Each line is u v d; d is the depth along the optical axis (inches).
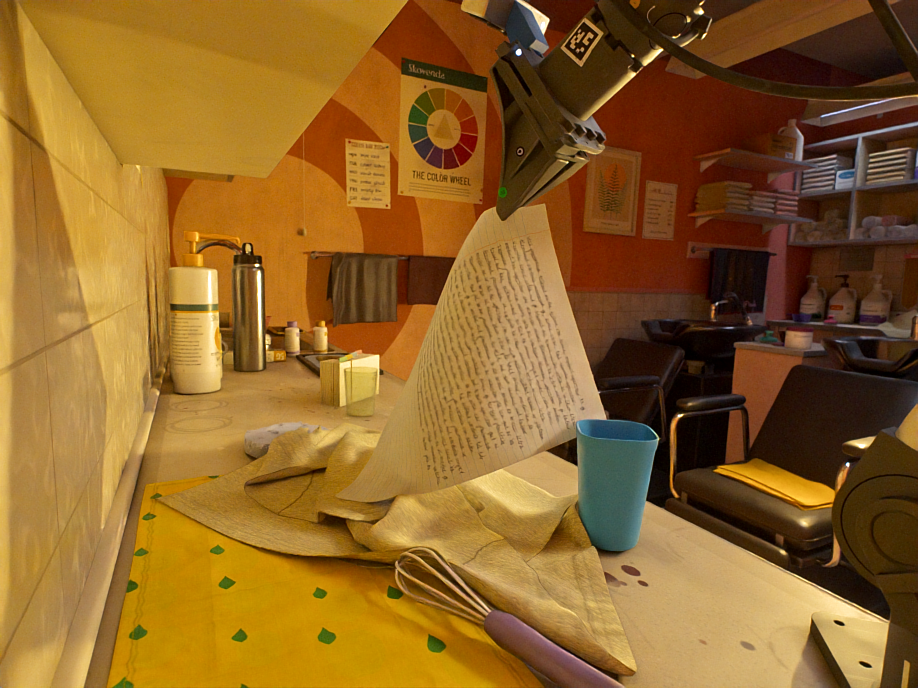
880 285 138.34
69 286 13.70
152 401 34.78
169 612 13.90
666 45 13.60
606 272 125.49
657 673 12.24
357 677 11.82
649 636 13.52
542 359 19.05
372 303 98.56
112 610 13.98
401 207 101.90
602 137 17.57
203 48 12.13
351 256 95.70
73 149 14.80
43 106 11.80
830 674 12.35
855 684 11.50
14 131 9.73
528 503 20.95
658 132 126.88
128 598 14.44
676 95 127.83
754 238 146.33
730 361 119.25
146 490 21.65
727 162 134.28
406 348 106.05
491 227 19.22
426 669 12.12
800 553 61.37
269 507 19.99
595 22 15.25
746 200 131.54
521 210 18.50
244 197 89.85
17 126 9.92
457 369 18.79
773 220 137.96
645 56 15.11
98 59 12.93
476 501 19.09
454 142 104.83
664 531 19.34
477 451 18.14
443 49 101.51
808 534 59.78
